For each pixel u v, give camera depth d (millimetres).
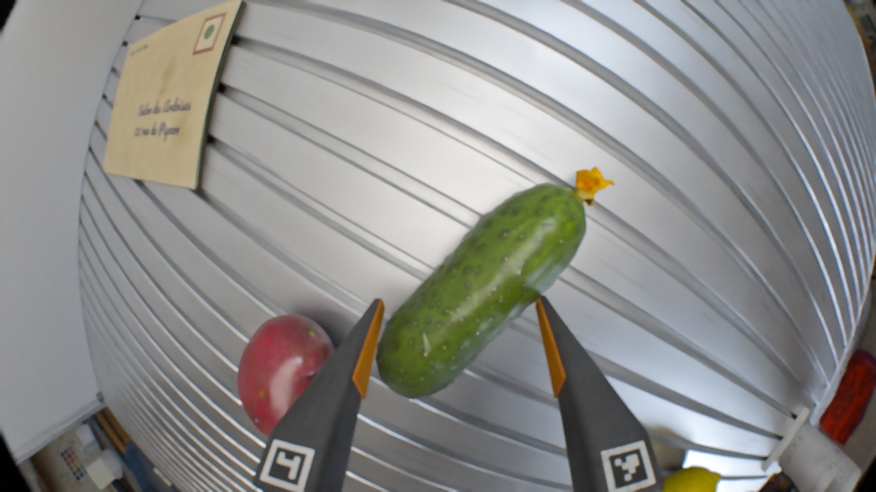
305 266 193
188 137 170
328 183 173
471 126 162
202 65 163
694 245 157
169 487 324
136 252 200
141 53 168
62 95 114
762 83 137
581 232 129
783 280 148
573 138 158
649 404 172
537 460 184
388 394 186
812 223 137
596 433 73
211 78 164
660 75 146
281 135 172
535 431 181
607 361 183
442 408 190
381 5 157
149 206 192
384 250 187
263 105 183
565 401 94
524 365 175
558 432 180
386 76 163
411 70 161
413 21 157
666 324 164
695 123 147
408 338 132
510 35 153
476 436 185
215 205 191
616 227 173
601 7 144
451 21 155
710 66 139
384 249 187
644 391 171
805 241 141
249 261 184
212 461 230
